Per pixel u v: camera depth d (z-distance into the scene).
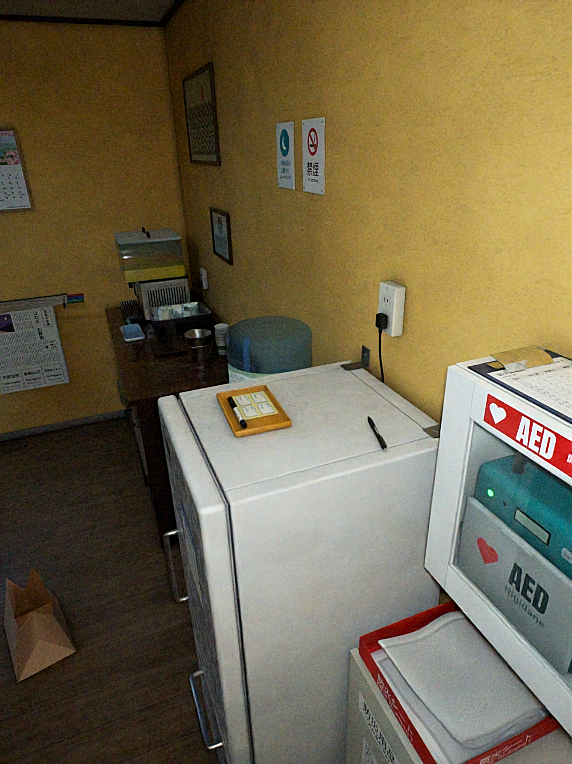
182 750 1.686
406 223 1.113
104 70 2.928
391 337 1.257
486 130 0.856
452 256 0.993
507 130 0.815
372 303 1.313
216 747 1.333
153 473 2.349
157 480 2.371
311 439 1.059
